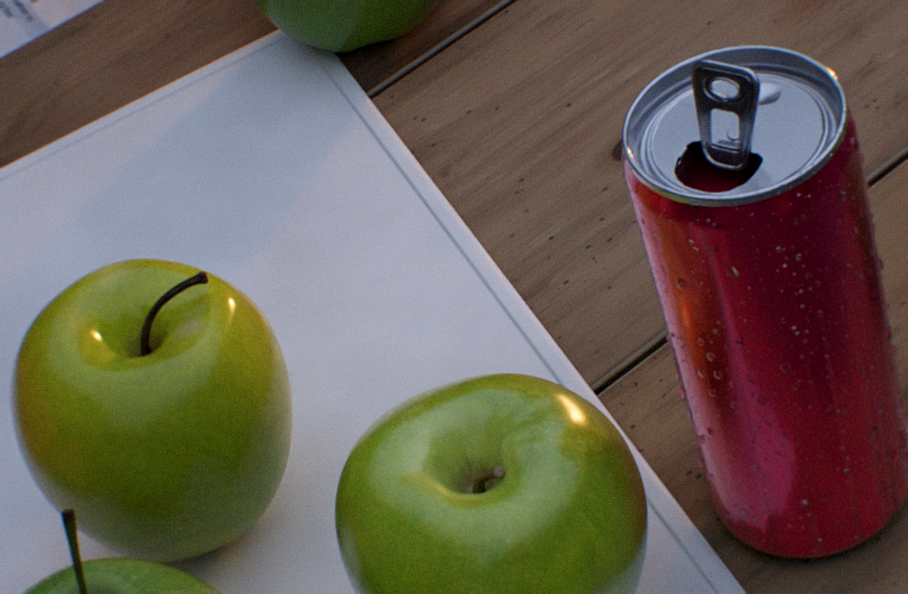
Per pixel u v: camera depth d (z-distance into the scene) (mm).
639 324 670
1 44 845
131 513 599
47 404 595
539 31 774
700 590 597
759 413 554
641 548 563
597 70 753
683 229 517
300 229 732
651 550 610
